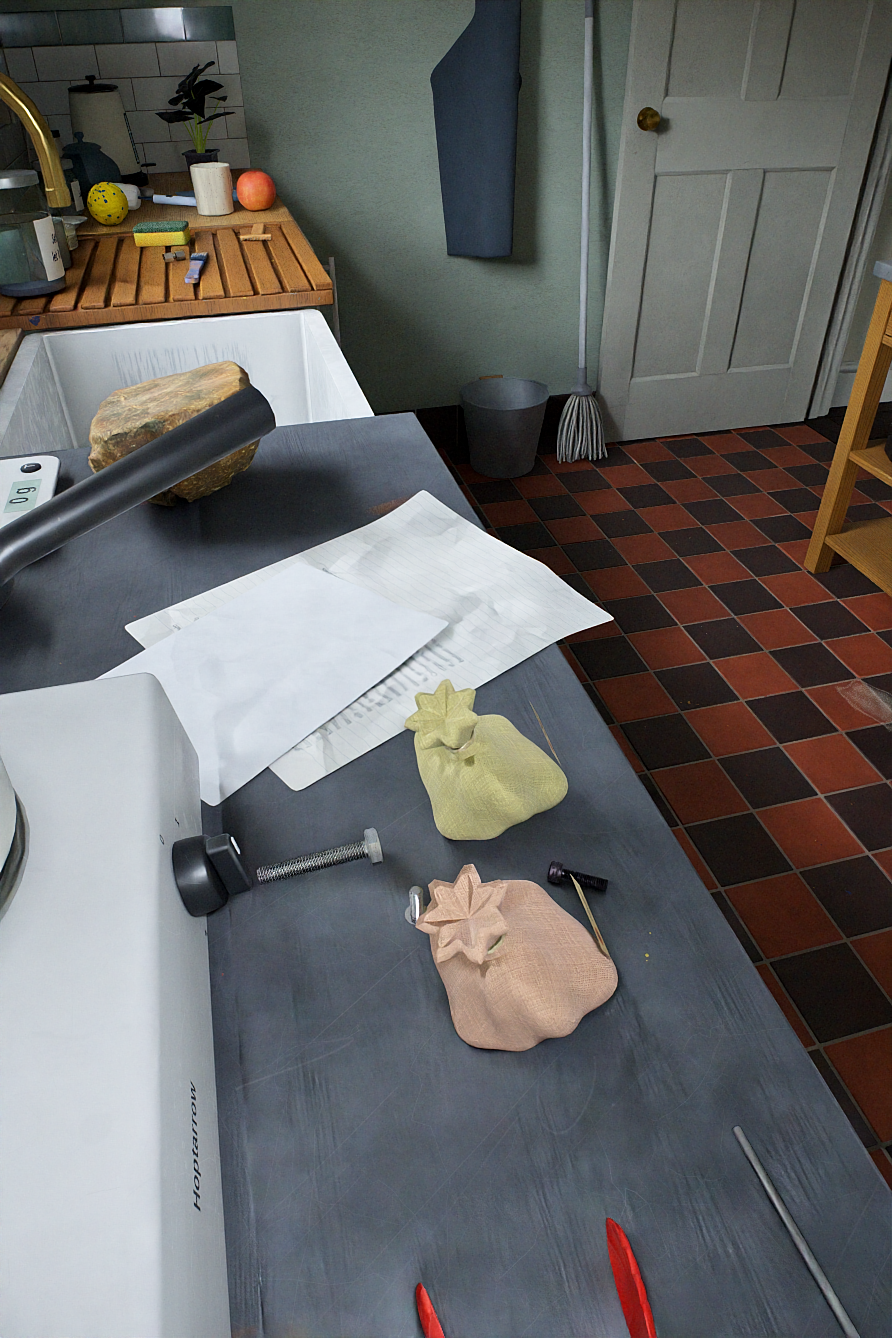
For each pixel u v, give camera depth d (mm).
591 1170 317
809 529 2559
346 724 517
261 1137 328
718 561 2408
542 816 458
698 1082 343
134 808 363
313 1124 331
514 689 543
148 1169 250
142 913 321
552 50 2400
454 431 3007
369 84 2340
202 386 695
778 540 2502
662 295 2782
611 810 461
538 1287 287
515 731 456
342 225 2535
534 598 627
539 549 2467
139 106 2231
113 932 314
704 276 2779
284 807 464
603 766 488
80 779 377
